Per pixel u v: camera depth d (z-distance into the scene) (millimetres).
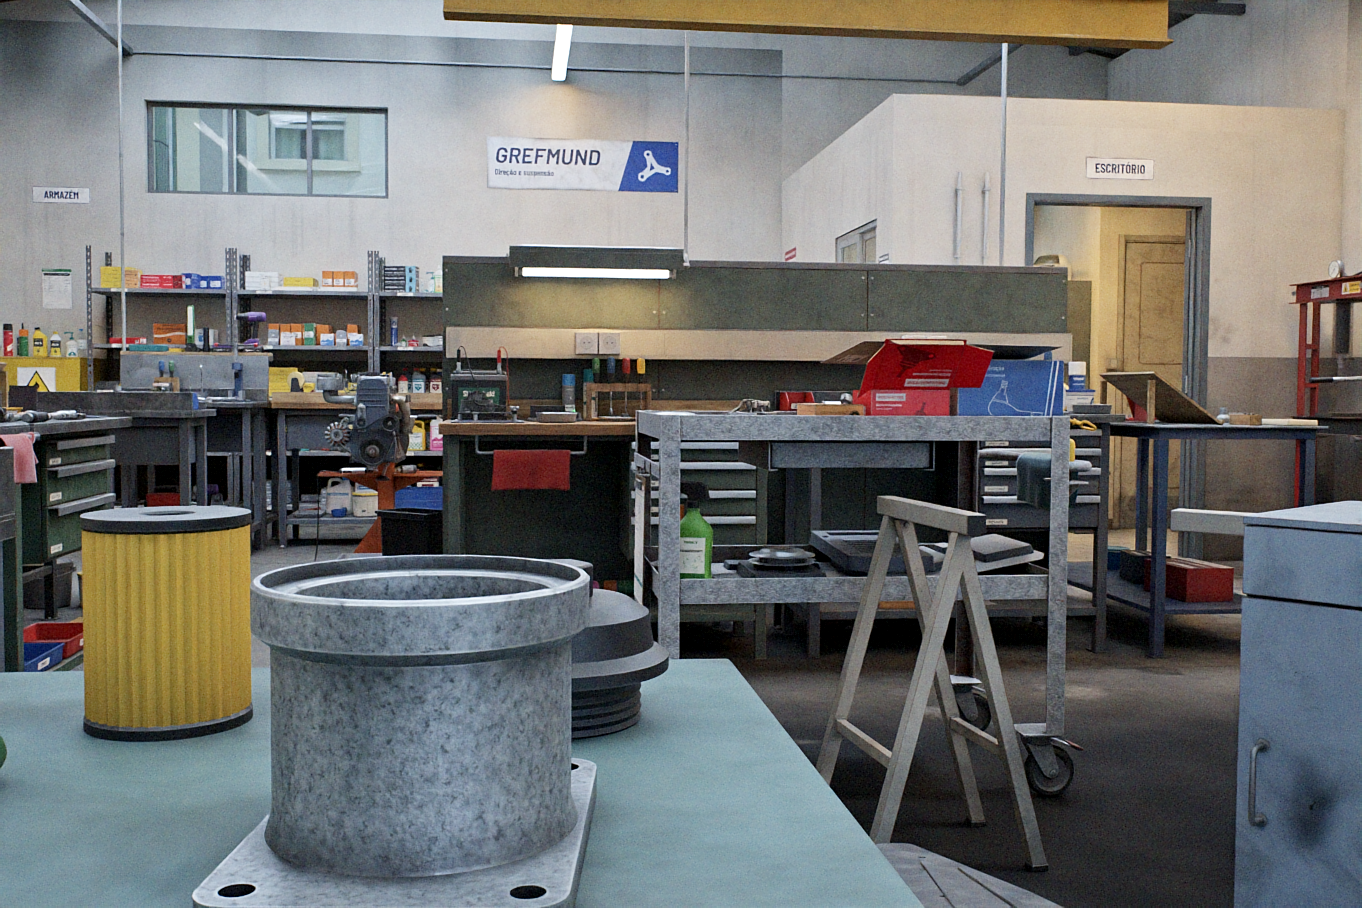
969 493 3682
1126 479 9330
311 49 9821
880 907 327
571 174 10101
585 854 363
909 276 5250
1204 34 9106
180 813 397
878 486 5275
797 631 5262
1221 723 3825
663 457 2920
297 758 329
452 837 323
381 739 320
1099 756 3467
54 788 421
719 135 10233
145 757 457
